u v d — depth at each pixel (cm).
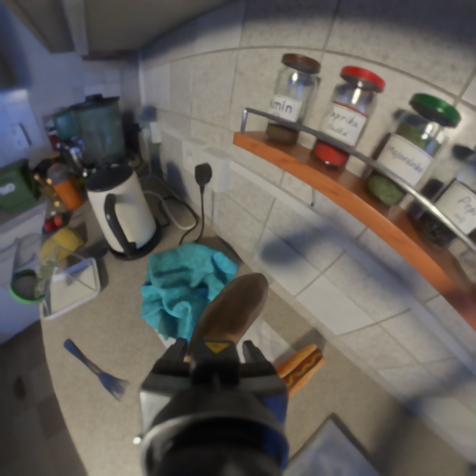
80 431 10.5
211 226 50.3
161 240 44.6
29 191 37.9
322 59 11.8
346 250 20.6
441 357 12.1
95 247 37.8
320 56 11.6
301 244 28.3
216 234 49.6
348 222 19.9
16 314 45.7
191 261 40.2
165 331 26.4
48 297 23.8
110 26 14.5
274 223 31.1
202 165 30.4
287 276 35.3
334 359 29.1
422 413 15.1
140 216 34.7
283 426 5.0
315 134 11.9
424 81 6.4
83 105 21.3
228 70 20.6
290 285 35.9
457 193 6.2
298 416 20.4
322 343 31.8
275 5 9.9
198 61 23.2
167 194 59.6
